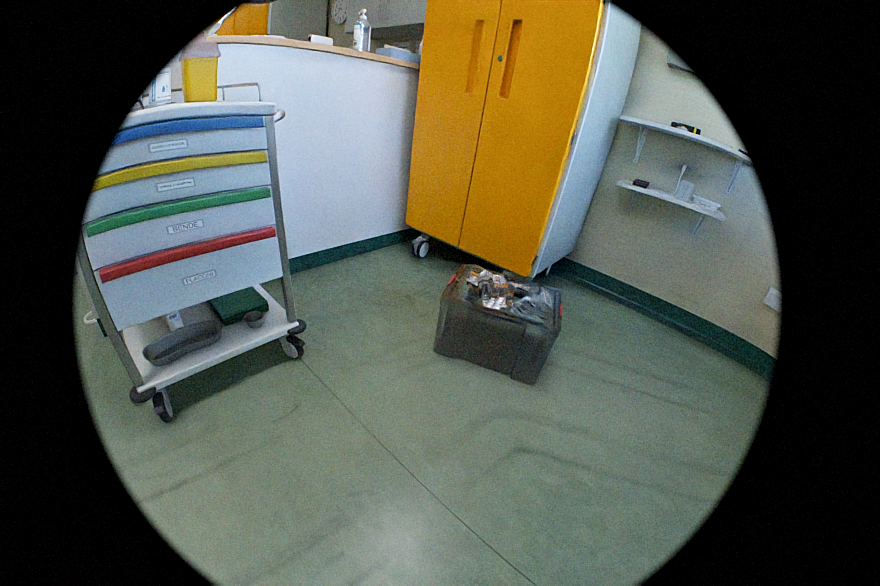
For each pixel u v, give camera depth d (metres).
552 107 1.193
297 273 1.709
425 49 1.471
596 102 1.209
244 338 0.999
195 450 0.810
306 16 2.575
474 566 0.671
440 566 0.666
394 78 1.571
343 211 1.750
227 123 0.640
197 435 0.850
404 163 1.915
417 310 1.544
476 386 1.167
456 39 1.344
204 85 0.791
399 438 0.948
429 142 1.673
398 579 0.633
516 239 1.526
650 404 1.174
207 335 0.983
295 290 1.565
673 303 1.727
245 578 0.574
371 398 1.063
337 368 1.160
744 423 1.101
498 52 1.245
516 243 1.534
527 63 1.186
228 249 0.803
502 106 1.331
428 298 1.651
